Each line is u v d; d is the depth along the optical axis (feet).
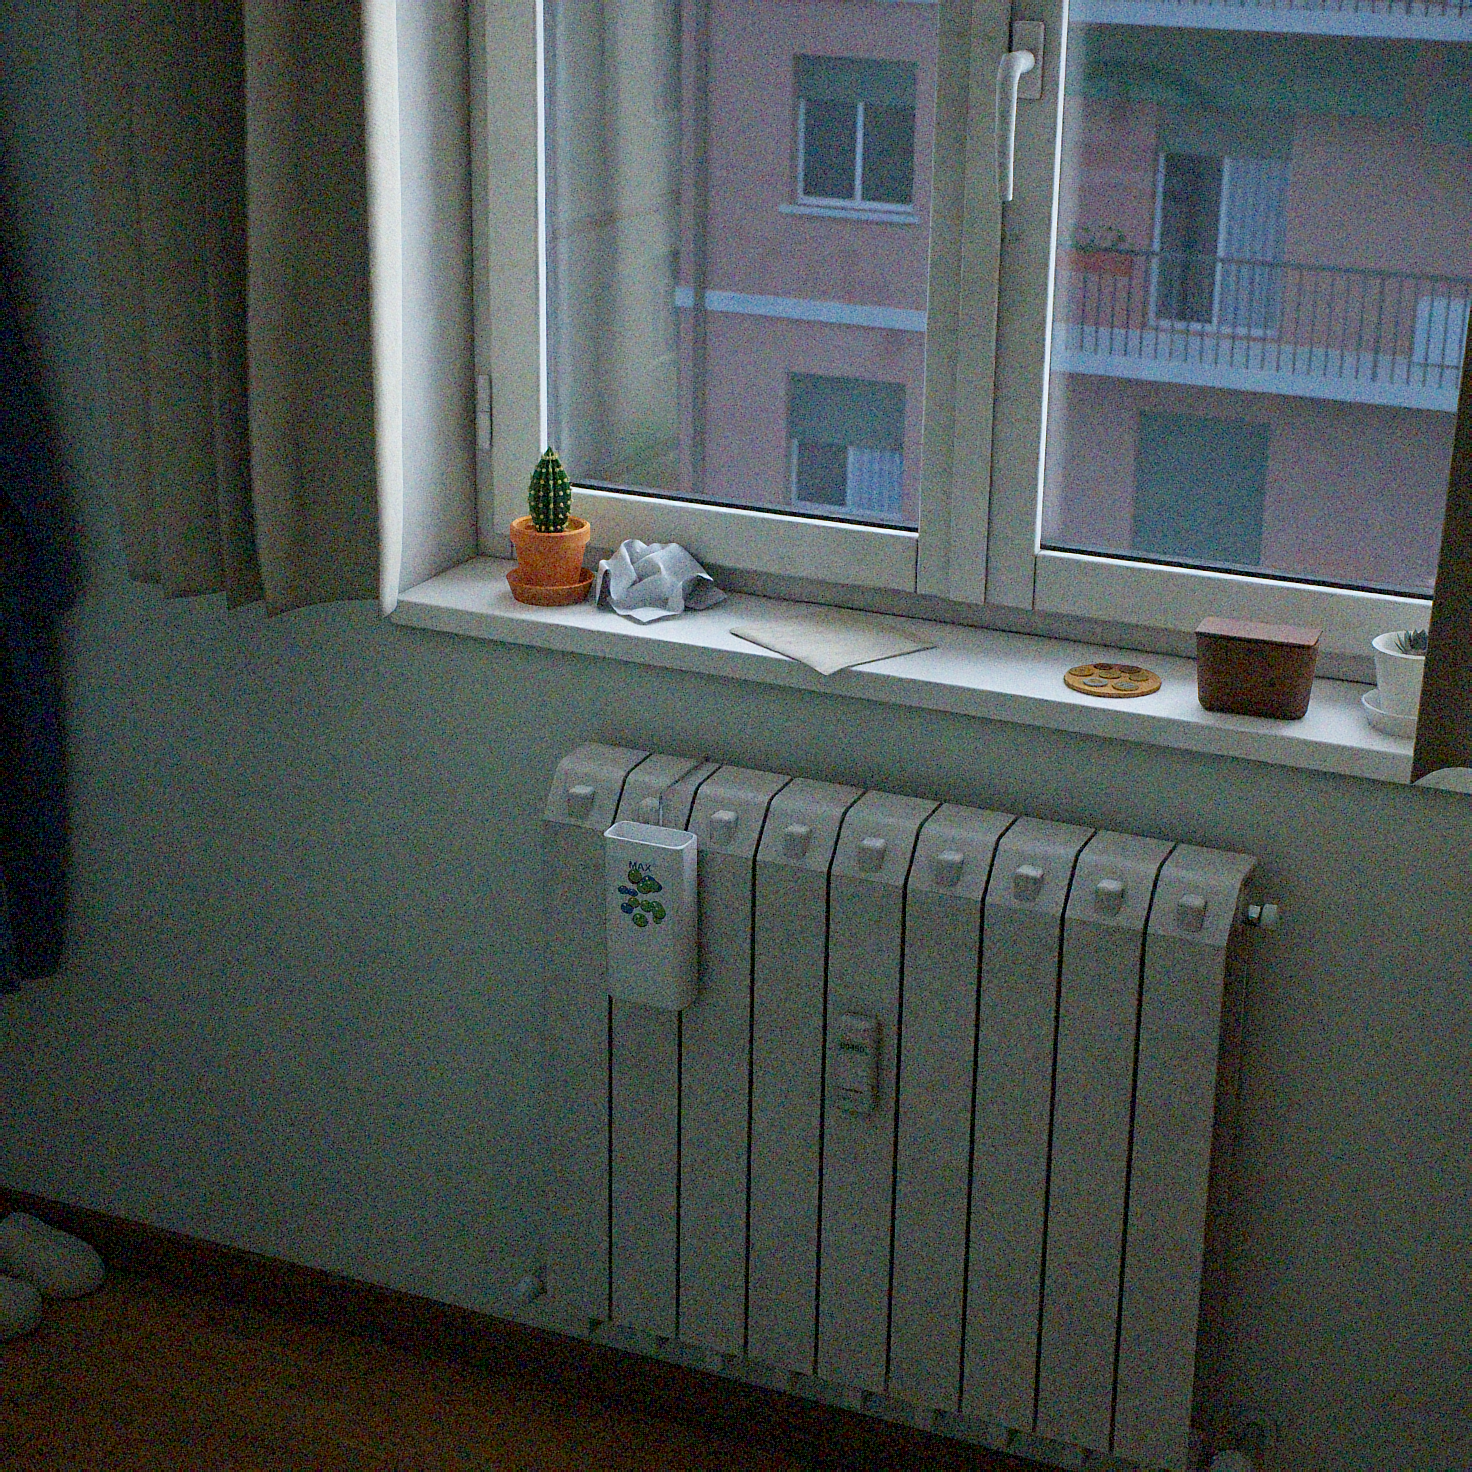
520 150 9.786
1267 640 8.708
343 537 9.530
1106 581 9.341
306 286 9.171
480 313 10.127
